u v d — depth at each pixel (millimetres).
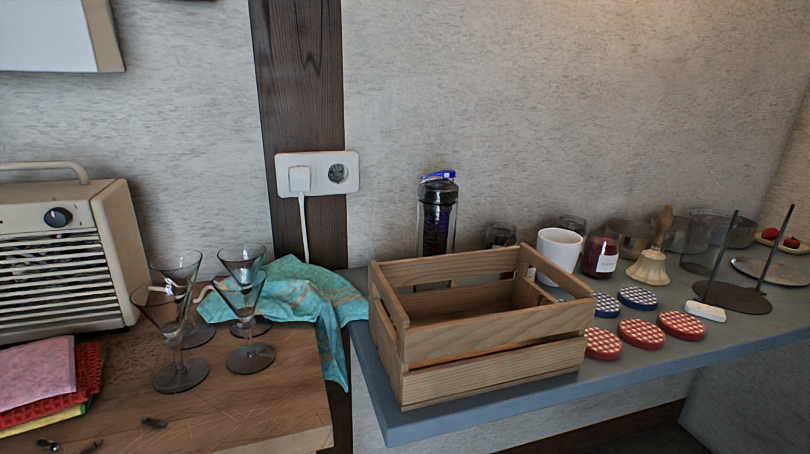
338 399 967
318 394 501
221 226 730
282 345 587
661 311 718
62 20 475
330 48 674
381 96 731
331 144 734
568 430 1323
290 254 761
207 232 726
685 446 1430
